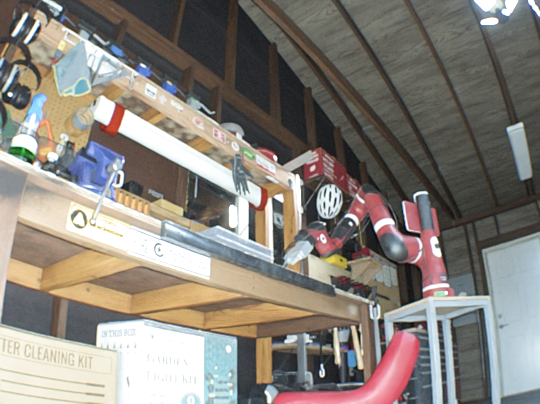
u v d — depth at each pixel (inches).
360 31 153.25
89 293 64.07
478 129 177.36
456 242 216.84
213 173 88.43
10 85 46.60
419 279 220.32
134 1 102.72
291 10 152.06
